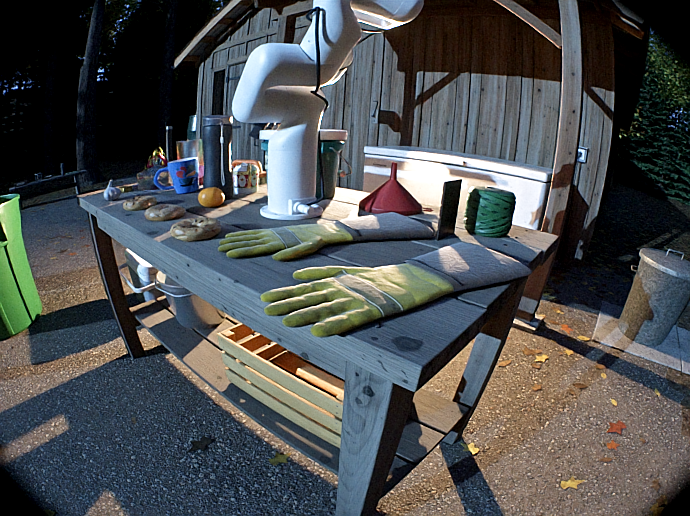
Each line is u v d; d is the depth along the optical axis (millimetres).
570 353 1508
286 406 828
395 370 324
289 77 518
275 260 500
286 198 703
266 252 526
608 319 1792
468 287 433
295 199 705
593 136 1973
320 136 780
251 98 545
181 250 538
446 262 477
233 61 3822
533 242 661
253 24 3392
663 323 1413
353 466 503
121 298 1224
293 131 638
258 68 488
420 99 2680
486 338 833
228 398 920
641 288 1495
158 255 591
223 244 549
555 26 1713
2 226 1122
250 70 502
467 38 2173
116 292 1199
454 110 2566
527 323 1726
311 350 476
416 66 2569
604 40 1543
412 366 309
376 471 493
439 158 2072
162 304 1379
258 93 534
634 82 2777
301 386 740
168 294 1132
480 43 2149
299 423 824
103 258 1115
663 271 1329
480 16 2011
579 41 1011
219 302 595
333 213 770
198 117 4690
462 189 2101
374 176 2458
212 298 607
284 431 824
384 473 538
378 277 433
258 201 861
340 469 536
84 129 5282
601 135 1931
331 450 774
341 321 346
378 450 446
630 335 1576
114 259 1152
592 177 2105
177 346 1120
